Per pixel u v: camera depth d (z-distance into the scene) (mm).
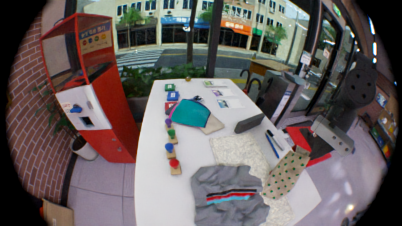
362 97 56
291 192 246
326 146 136
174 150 361
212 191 258
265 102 1029
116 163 937
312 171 920
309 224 378
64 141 675
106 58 608
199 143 413
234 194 245
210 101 642
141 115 1149
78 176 658
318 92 1504
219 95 702
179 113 500
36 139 279
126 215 543
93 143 658
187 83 813
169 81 827
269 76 924
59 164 502
